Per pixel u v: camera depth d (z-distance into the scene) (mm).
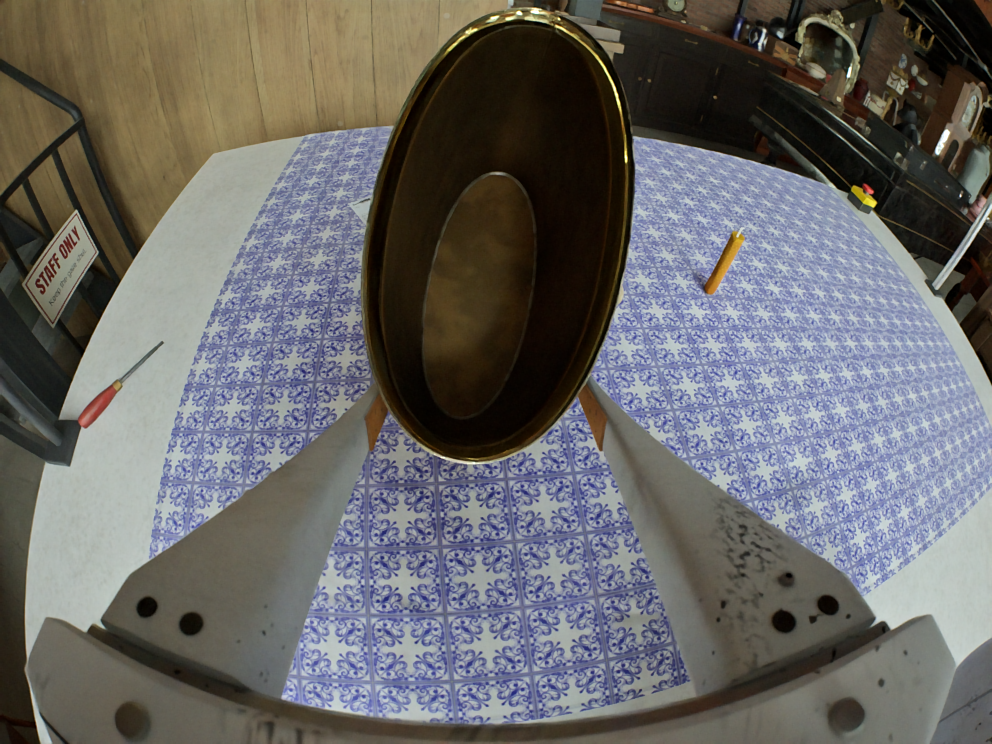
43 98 441
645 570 323
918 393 478
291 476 83
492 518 343
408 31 717
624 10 2053
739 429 412
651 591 312
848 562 320
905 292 664
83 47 410
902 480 380
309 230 548
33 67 330
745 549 63
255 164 678
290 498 76
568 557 327
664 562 71
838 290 602
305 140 737
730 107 2680
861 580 306
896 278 692
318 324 448
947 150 1800
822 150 1281
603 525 345
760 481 377
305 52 706
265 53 678
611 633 290
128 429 343
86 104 557
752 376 458
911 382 491
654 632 290
